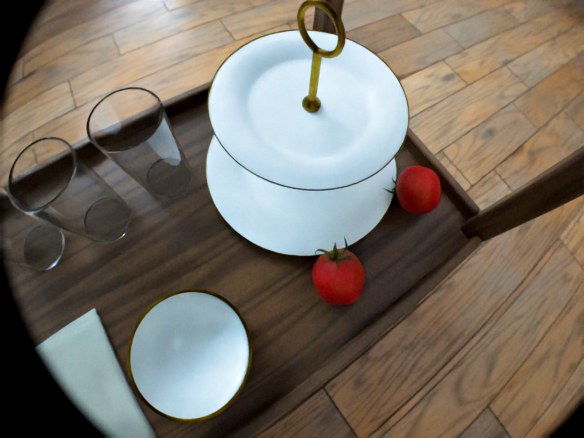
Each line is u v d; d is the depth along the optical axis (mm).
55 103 710
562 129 914
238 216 358
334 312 342
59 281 309
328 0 405
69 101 718
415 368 562
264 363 309
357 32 969
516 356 592
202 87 427
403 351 574
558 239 732
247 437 258
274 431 486
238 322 295
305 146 280
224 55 849
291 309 337
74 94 729
